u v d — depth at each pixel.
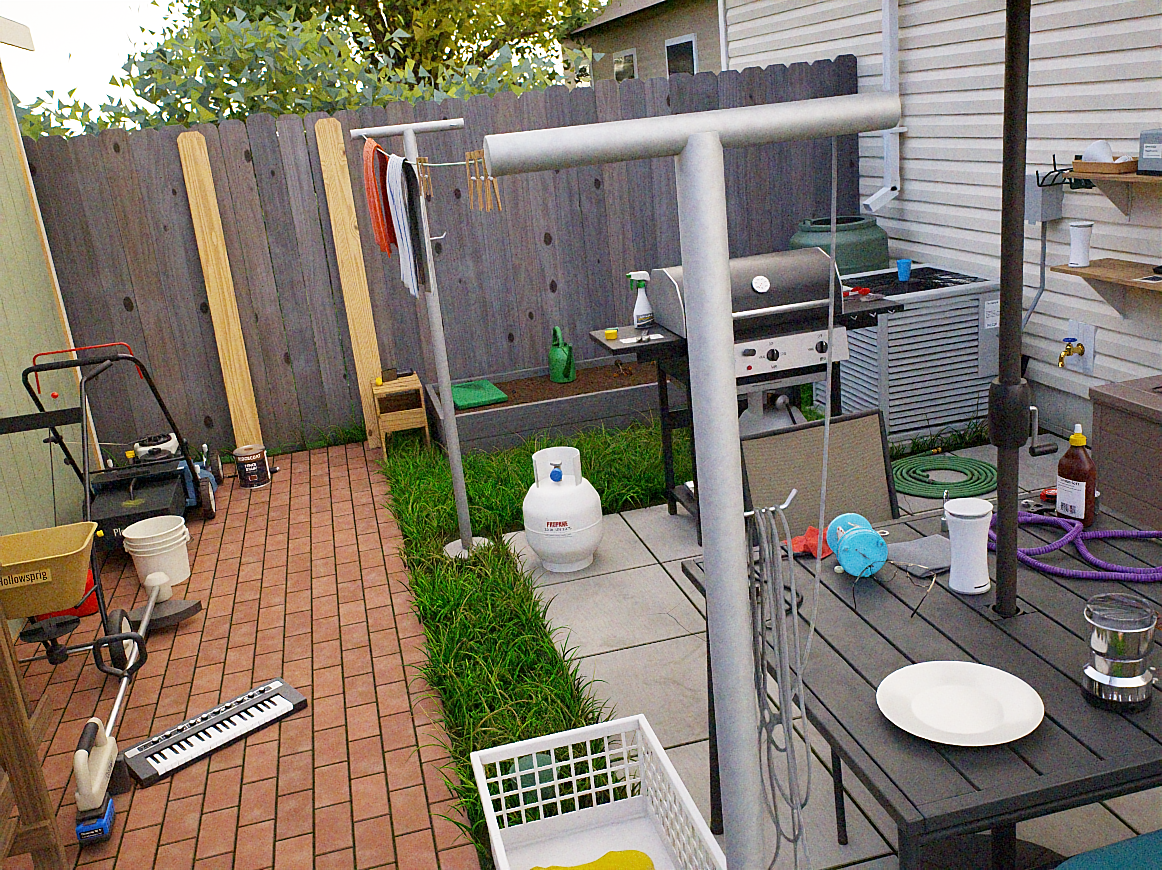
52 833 2.678
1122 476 3.845
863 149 6.513
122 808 3.034
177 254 5.805
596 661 3.543
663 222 6.398
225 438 6.123
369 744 3.211
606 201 6.283
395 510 4.864
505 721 3.094
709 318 1.096
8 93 5.369
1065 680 1.868
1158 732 1.705
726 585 1.185
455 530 4.782
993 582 2.240
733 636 1.203
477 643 3.703
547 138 1.017
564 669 3.313
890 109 1.087
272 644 3.900
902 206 6.192
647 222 6.374
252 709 3.405
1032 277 5.155
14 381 4.681
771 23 7.466
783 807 2.742
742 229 6.527
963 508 2.169
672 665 3.469
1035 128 4.962
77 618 3.739
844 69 6.415
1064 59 4.723
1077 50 4.623
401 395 5.999
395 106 5.868
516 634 3.666
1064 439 5.120
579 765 2.879
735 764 1.253
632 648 3.601
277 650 3.851
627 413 5.752
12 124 5.380
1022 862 2.409
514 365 6.413
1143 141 4.072
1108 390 3.856
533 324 6.373
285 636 3.952
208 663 3.810
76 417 4.004
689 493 4.559
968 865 2.410
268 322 6.012
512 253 6.232
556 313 6.389
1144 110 4.330
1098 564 2.249
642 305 4.312
